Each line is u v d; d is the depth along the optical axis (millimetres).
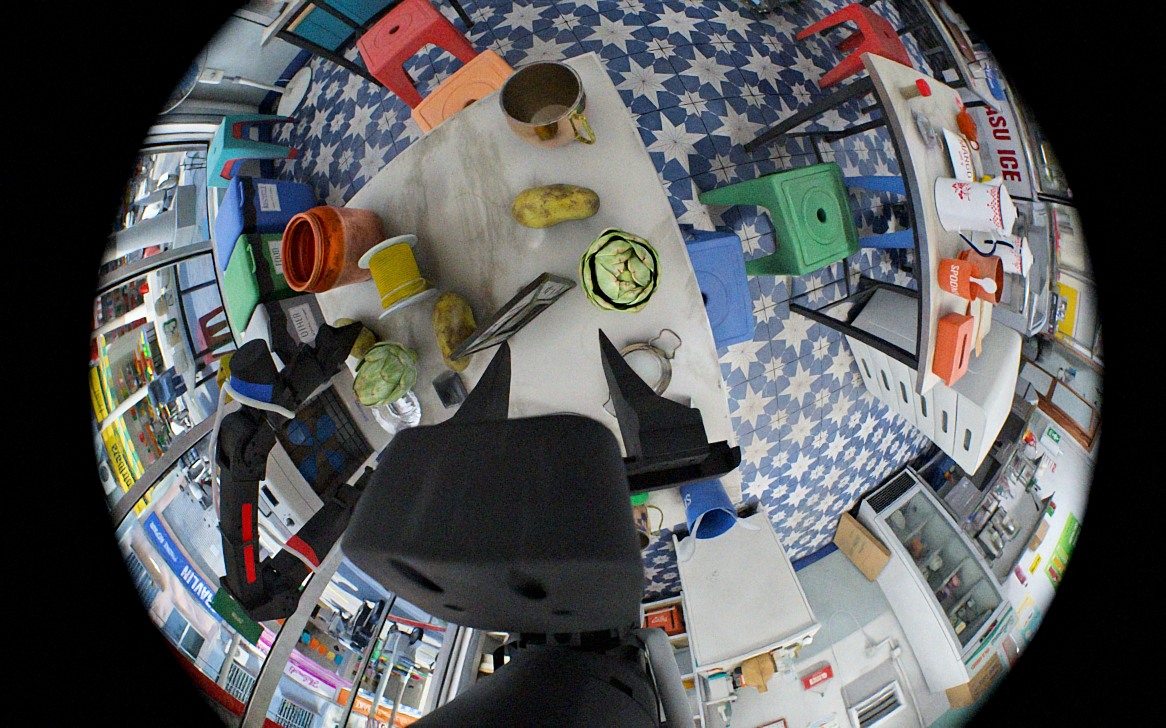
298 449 797
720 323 664
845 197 502
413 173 288
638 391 138
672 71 701
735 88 707
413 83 672
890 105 181
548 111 263
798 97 674
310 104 571
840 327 759
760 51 594
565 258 343
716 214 943
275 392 201
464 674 1024
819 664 993
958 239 252
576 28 613
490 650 1350
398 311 325
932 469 1340
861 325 980
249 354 163
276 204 589
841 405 1265
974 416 363
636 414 116
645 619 1895
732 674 967
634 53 671
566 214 272
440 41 392
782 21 465
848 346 1128
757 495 1512
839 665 875
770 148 808
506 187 306
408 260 294
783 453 1384
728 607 1047
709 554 1380
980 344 335
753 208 921
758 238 968
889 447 1418
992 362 305
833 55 494
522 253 340
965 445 453
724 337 678
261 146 410
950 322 304
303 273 253
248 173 513
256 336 579
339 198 863
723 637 914
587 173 300
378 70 357
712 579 1232
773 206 569
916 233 318
